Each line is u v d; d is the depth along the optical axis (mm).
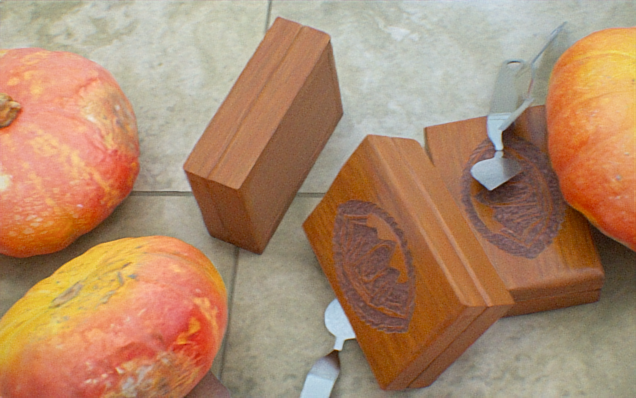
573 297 831
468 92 958
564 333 840
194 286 762
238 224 870
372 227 811
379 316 803
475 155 868
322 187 929
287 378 848
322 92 901
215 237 915
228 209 854
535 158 860
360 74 981
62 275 815
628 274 857
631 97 768
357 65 987
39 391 721
